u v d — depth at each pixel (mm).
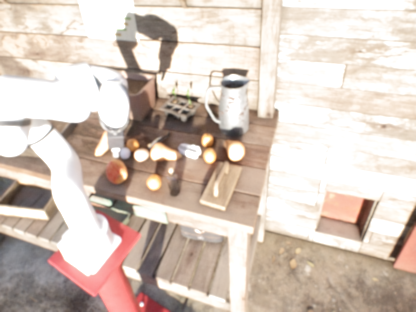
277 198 1750
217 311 1593
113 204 1152
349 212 1798
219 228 1047
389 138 1307
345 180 1514
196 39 1293
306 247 1833
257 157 1158
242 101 1185
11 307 1687
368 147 1366
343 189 1551
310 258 1777
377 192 1490
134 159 1201
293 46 1220
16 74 1820
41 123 775
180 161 1172
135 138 1305
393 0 1017
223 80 1221
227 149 1147
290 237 1894
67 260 905
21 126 633
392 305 1549
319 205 1670
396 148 1322
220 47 1277
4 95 586
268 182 1643
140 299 1657
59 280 1788
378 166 1404
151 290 1704
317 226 1829
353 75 1205
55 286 1761
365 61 1159
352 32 1117
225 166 1037
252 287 1675
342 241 1773
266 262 1781
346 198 1744
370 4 1046
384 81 1178
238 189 1043
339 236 1766
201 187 1064
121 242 957
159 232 1674
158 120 1394
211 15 1210
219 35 1248
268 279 1703
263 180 1066
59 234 1711
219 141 1247
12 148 640
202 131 1303
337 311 1547
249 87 1341
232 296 1283
